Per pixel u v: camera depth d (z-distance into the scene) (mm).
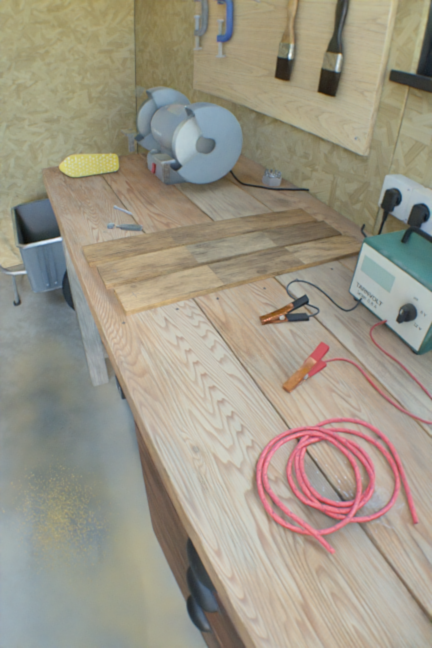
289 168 1060
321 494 391
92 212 870
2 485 1261
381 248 563
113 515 1220
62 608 974
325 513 374
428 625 281
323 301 647
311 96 863
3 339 1826
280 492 393
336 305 635
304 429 445
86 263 707
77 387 1631
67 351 1789
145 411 467
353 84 739
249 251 738
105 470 1347
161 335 569
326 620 292
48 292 2126
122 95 2000
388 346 569
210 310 617
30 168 2022
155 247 735
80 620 953
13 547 1098
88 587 1031
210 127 850
